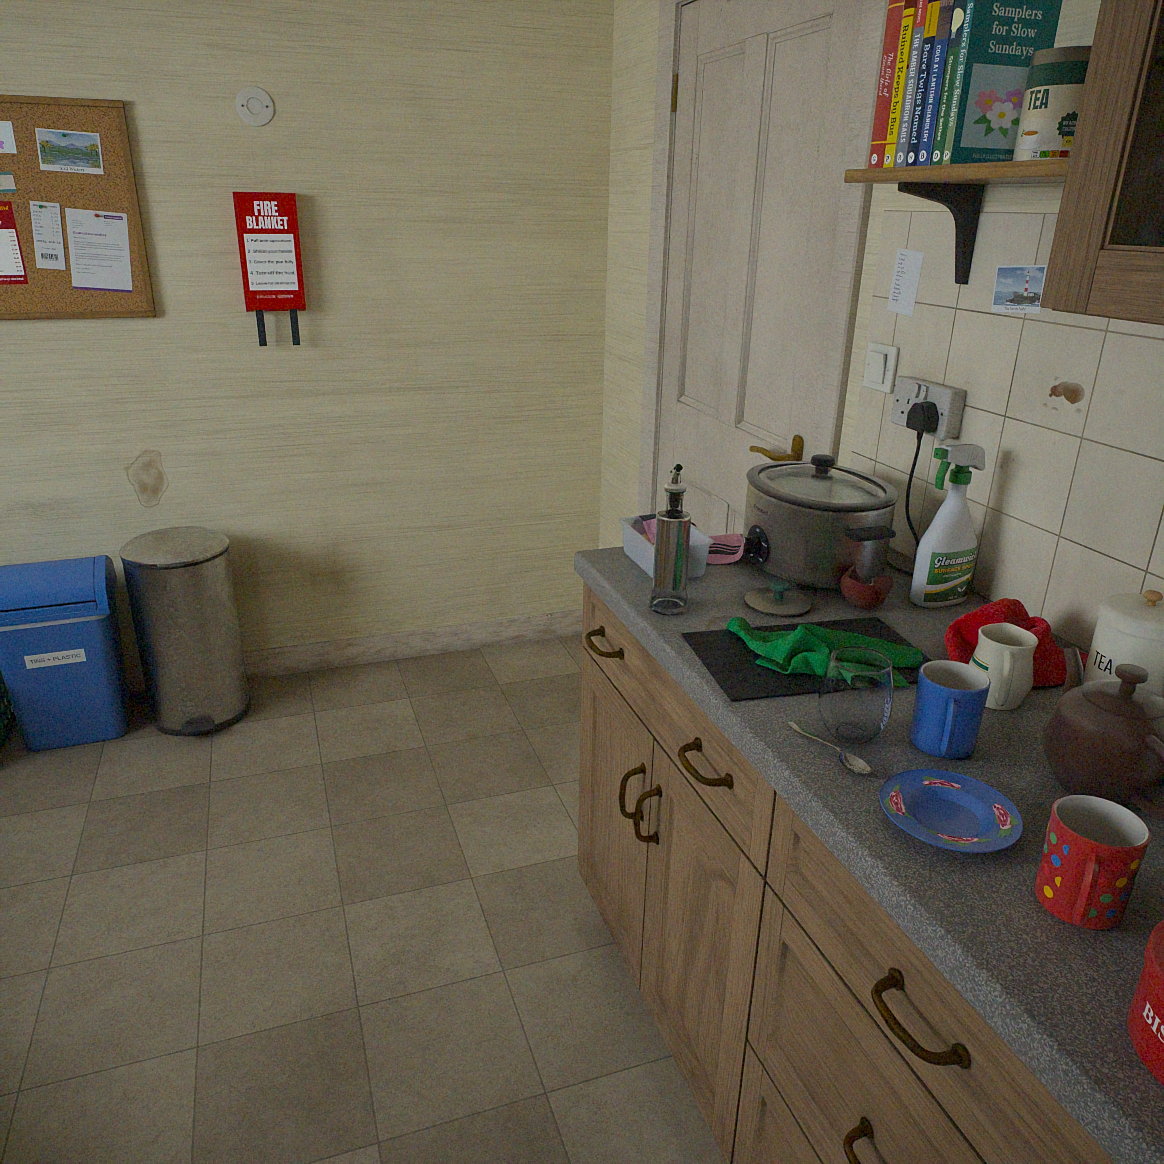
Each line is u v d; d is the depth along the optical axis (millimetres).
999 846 915
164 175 2514
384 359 2886
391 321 2850
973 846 915
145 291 2583
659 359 2682
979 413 1512
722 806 1277
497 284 2915
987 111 1288
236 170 2565
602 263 3002
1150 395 1218
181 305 2643
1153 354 1208
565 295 3000
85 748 2703
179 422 2756
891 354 1691
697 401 2520
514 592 3338
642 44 2576
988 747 1117
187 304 2647
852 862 950
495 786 2560
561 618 3426
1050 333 1360
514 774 2616
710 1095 1437
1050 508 1395
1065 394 1346
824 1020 1083
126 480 2767
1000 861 920
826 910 1060
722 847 1292
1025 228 1382
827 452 1904
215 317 2684
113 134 2429
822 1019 1086
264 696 3004
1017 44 1266
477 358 2981
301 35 2499
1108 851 797
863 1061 1017
